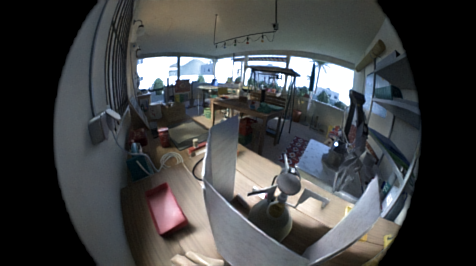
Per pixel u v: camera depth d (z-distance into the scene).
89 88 0.103
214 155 0.178
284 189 0.150
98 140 0.143
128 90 1.001
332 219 0.217
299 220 0.245
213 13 1.681
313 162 0.588
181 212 0.249
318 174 0.495
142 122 0.785
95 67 0.116
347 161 0.282
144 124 0.776
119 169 0.308
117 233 0.096
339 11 0.602
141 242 0.135
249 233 0.052
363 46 0.922
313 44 2.373
